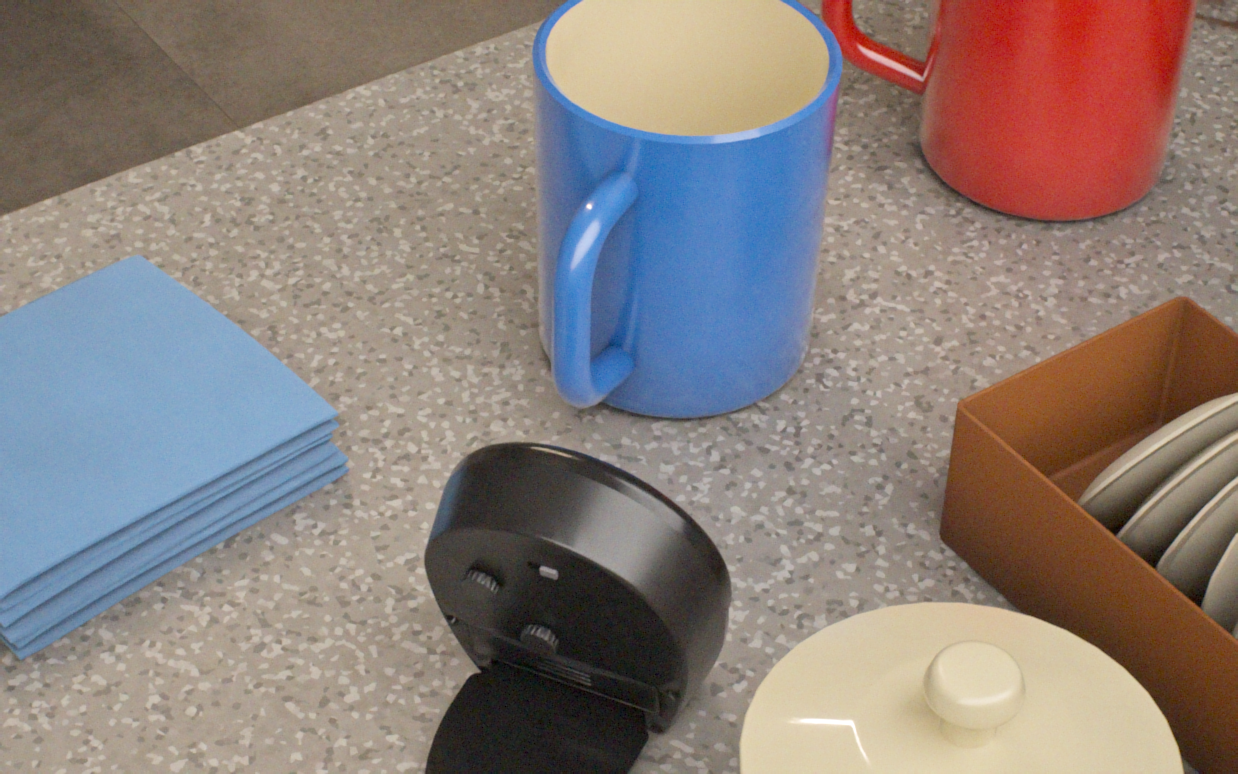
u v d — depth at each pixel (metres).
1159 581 0.625
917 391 0.747
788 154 0.684
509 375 0.749
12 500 0.676
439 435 0.729
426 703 0.653
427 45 2.538
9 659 0.661
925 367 0.755
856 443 0.729
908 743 0.546
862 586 0.687
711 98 0.753
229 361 0.719
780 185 0.689
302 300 0.773
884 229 0.804
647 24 0.738
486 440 0.727
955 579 0.690
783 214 0.697
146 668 0.660
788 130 0.678
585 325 0.676
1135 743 0.554
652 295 0.704
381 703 0.652
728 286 0.703
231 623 0.672
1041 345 0.763
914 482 0.718
